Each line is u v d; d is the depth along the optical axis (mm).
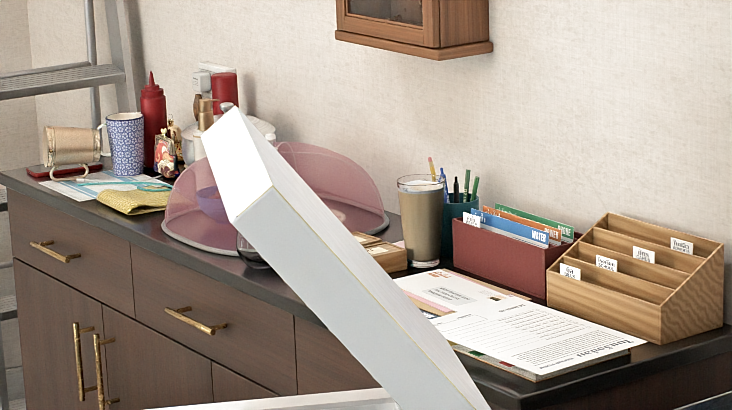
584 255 2840
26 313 3927
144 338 3445
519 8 3017
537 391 2473
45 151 3789
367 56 3424
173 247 3252
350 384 2838
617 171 2882
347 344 1975
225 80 3745
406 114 3349
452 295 2891
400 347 1986
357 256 2193
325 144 3605
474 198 3121
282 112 3724
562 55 2945
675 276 2677
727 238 2700
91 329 3629
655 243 2794
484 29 3087
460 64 3182
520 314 2737
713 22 2646
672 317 2641
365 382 2799
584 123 2929
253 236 1927
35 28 4701
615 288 2745
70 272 3686
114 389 3604
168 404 3407
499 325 2690
